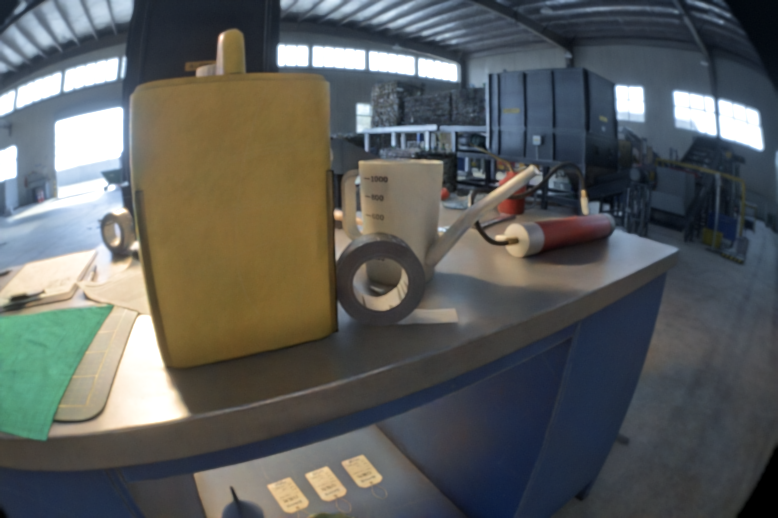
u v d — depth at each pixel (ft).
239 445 0.924
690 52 36.280
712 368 4.962
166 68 7.981
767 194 29.765
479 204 1.484
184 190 0.916
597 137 18.581
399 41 75.805
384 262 1.691
